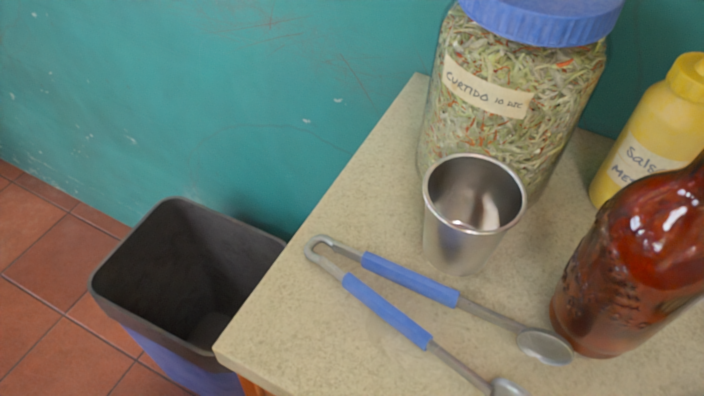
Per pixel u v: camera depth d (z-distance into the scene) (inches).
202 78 32.68
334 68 26.61
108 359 49.09
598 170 18.97
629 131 16.65
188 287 47.27
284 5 25.29
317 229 18.11
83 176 55.18
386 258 17.42
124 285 38.82
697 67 14.63
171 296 45.18
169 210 40.58
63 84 42.55
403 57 24.02
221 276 46.15
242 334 15.52
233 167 38.51
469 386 14.72
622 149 17.06
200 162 40.44
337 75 26.86
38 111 48.98
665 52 18.26
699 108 14.76
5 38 41.91
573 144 21.28
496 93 14.28
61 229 58.58
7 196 61.41
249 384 18.21
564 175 20.14
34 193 61.83
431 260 17.06
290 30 26.25
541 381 14.87
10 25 39.98
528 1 12.97
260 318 15.88
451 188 17.00
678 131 15.14
